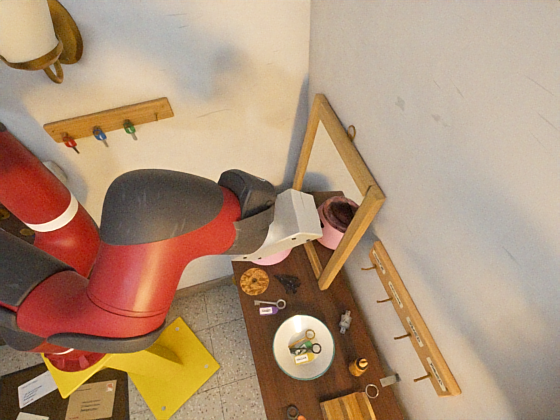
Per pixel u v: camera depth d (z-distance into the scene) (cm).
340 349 87.6
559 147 26.7
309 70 84.9
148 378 161.3
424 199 48.4
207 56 75.1
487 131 33.5
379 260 68.0
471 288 43.1
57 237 69.8
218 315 178.1
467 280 43.5
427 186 46.7
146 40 68.6
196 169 104.7
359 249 84.3
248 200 36.1
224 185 38.5
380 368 84.5
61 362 91.1
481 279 40.7
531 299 33.8
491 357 42.9
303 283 98.6
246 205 36.2
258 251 44.4
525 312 35.1
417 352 61.8
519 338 37.0
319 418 79.2
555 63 25.3
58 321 30.7
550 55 25.5
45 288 32.2
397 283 63.1
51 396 160.5
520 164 30.8
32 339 66.7
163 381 160.1
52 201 63.0
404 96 46.3
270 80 85.0
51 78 57.4
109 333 30.3
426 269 53.4
